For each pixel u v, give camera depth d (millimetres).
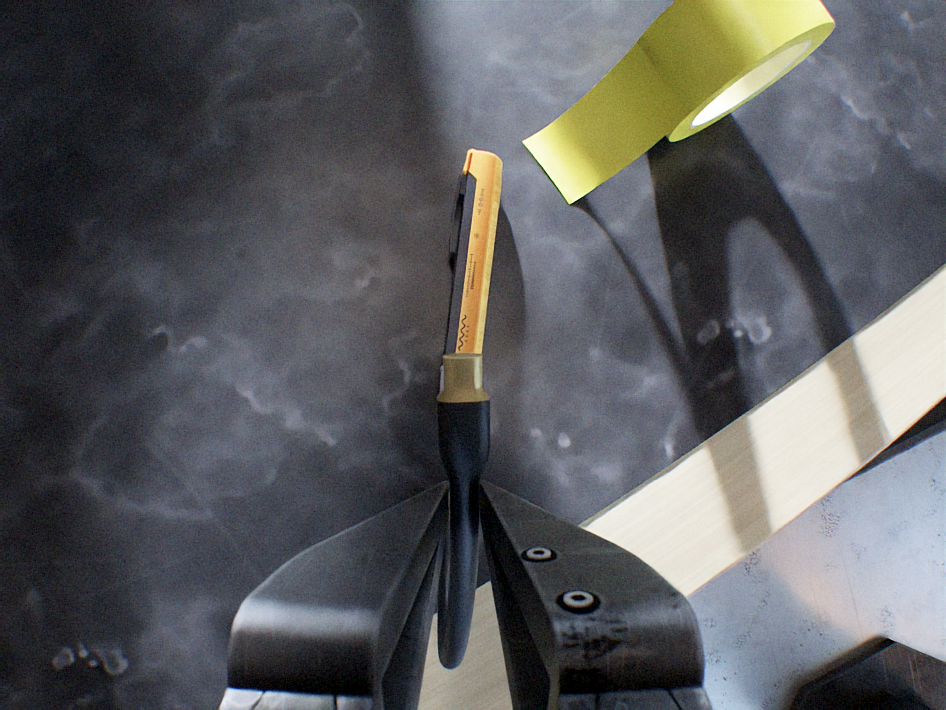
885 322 286
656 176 280
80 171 260
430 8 277
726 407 276
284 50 271
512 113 277
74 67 263
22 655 245
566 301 273
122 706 248
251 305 263
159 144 264
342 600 71
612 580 76
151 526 254
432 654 261
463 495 128
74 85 262
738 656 355
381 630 67
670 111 233
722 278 279
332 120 270
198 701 251
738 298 279
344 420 263
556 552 88
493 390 269
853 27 295
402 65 274
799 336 281
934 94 297
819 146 288
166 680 250
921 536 369
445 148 273
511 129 276
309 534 259
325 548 89
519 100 277
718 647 355
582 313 273
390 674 96
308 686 64
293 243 266
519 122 277
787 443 278
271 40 270
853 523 366
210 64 268
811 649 359
